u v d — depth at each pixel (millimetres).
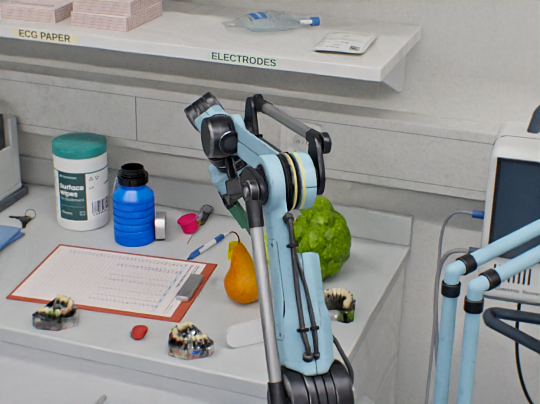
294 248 1214
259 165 1240
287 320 1221
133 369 1711
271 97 2071
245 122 1475
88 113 2173
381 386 2077
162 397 1727
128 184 2019
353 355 1749
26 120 2230
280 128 2041
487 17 1897
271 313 1180
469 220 2046
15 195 2236
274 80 2078
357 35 1812
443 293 1274
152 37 1826
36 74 2183
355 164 2016
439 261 1599
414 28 1922
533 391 2132
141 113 2132
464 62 1940
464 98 1964
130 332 1741
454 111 1979
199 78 2131
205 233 2124
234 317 1817
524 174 1462
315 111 2005
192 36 1838
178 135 2121
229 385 1658
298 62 1722
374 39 1818
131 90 2120
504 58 1913
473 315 1239
